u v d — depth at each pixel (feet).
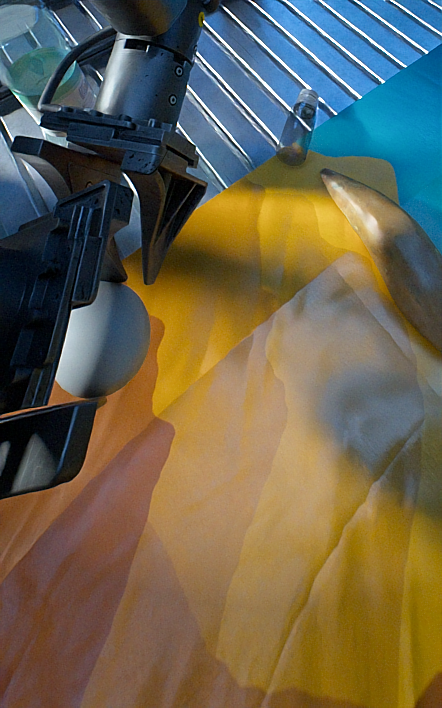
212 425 1.261
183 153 1.066
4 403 0.640
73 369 0.960
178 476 1.211
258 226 1.578
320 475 1.200
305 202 1.624
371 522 1.160
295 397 1.289
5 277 0.702
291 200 1.631
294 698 1.075
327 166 1.711
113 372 0.969
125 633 1.117
